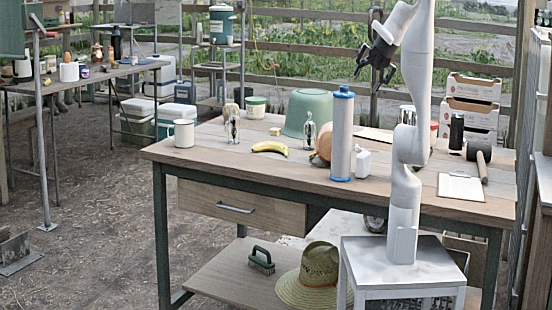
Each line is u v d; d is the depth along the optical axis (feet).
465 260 7.354
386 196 5.411
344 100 5.580
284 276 7.878
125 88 23.378
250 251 8.699
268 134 7.508
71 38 24.468
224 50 20.345
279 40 46.633
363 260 5.141
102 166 15.509
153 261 10.285
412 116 5.617
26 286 9.068
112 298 8.959
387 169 6.210
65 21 22.404
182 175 6.591
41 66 13.502
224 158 6.431
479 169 5.977
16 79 12.496
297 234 6.085
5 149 16.794
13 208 12.303
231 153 6.627
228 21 21.047
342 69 34.545
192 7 23.370
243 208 6.329
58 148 17.051
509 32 18.008
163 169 6.703
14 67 12.257
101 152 16.781
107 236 11.203
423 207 5.261
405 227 4.991
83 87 23.782
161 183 6.765
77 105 23.260
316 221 6.413
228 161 6.327
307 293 7.329
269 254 8.001
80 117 21.155
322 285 7.362
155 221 6.899
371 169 6.195
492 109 13.505
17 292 8.845
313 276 7.355
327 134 6.092
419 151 4.789
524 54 9.638
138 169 15.360
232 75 23.138
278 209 6.130
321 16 20.957
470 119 12.783
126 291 9.207
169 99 24.720
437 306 7.132
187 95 22.387
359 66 5.890
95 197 13.234
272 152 6.714
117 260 10.249
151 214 12.389
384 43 5.694
